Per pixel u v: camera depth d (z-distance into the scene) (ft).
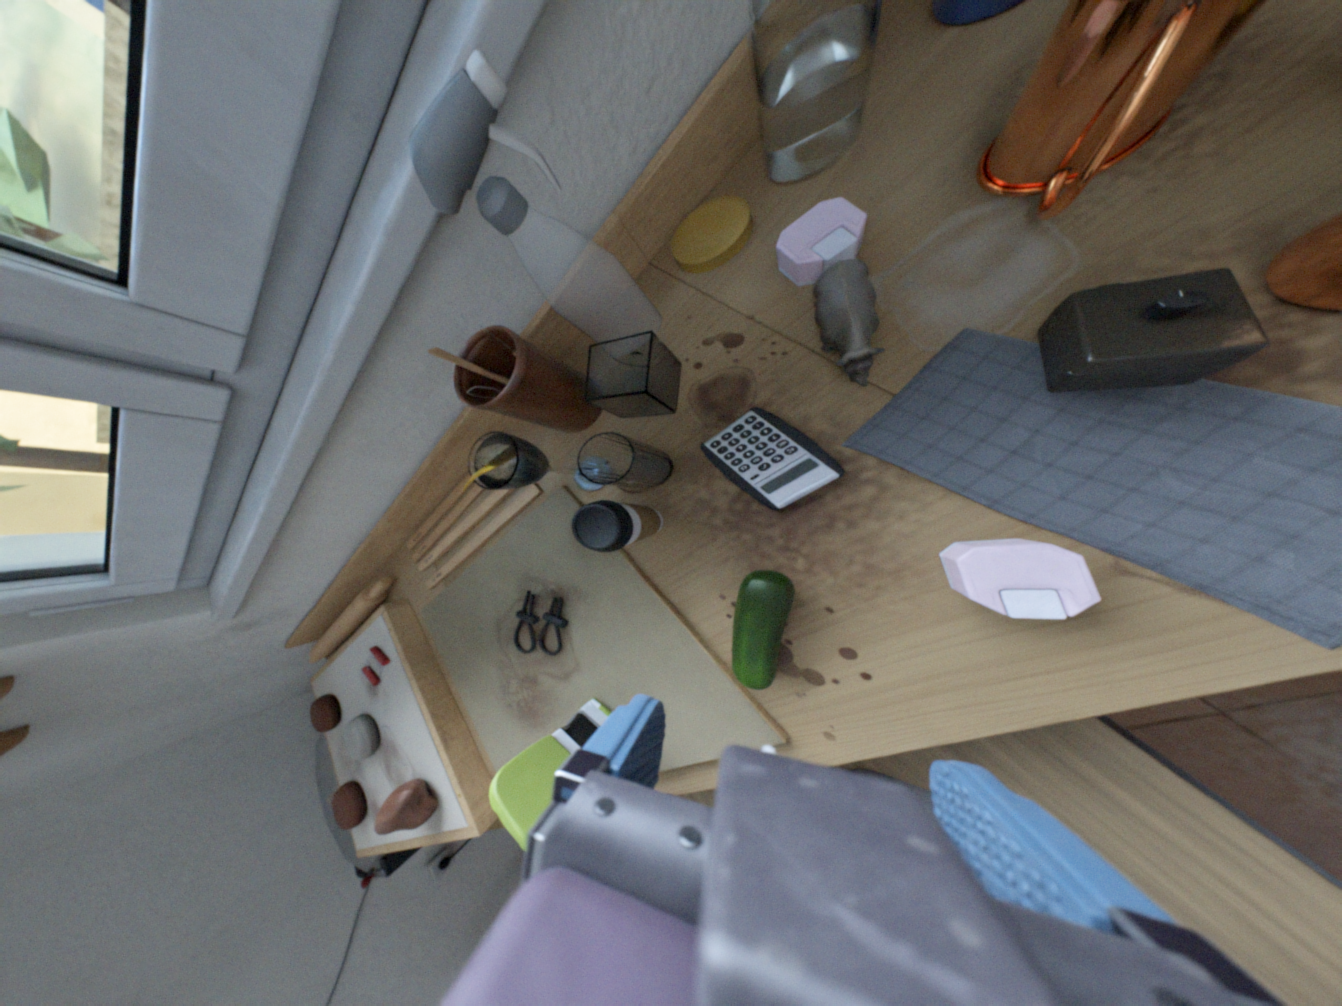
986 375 0.747
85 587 1.521
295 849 3.694
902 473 0.828
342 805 1.996
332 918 3.500
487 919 4.121
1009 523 0.729
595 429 1.350
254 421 1.287
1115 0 0.463
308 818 3.911
